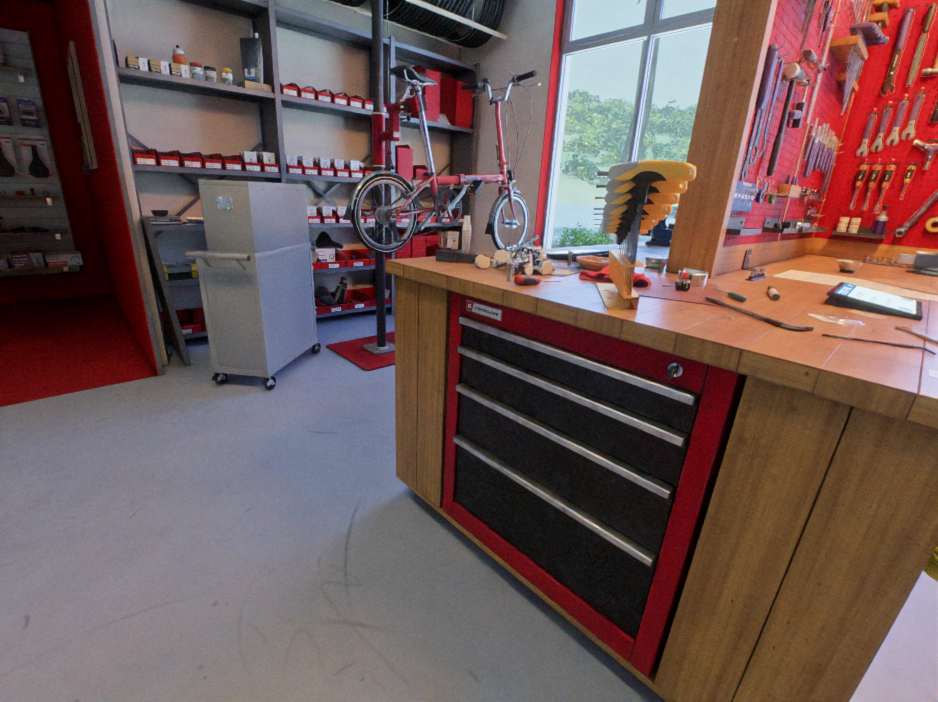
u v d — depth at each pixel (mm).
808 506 648
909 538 565
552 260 1494
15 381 2333
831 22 1493
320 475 1705
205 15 2733
